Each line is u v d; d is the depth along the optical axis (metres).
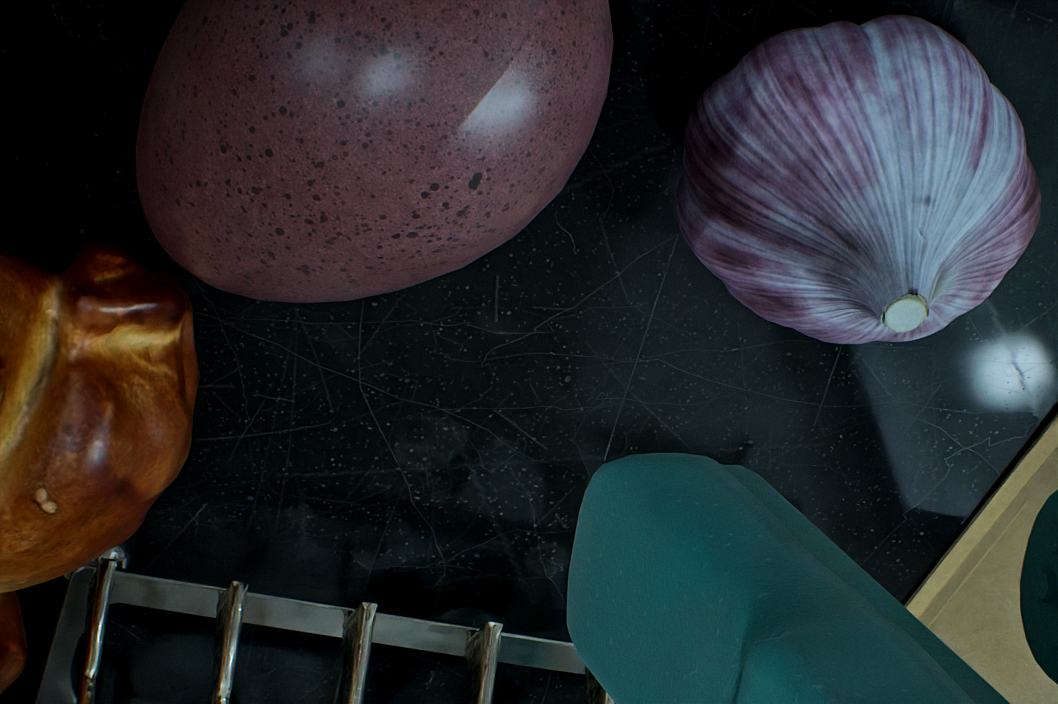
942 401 0.433
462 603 0.450
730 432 0.429
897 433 0.437
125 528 0.365
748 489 0.166
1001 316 0.420
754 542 0.155
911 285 0.342
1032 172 0.368
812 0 0.365
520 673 0.467
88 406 0.336
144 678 0.450
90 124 0.358
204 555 0.429
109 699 0.453
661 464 0.167
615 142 0.378
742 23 0.366
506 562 0.444
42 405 0.339
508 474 0.428
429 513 0.431
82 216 0.370
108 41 0.348
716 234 0.358
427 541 0.436
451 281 0.393
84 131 0.358
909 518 0.454
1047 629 0.188
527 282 0.396
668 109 0.375
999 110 0.358
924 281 0.344
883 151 0.344
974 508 0.455
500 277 0.394
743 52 0.370
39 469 0.337
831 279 0.352
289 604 0.418
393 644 0.430
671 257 0.398
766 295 0.363
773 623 0.144
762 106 0.347
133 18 0.345
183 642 0.445
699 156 0.354
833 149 0.344
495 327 0.402
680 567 0.156
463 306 0.398
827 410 0.429
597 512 0.168
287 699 0.461
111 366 0.341
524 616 0.455
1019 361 0.428
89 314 0.334
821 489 0.444
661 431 0.426
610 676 0.165
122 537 0.370
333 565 0.437
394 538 0.434
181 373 0.352
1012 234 0.362
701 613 0.152
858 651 0.138
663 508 0.160
